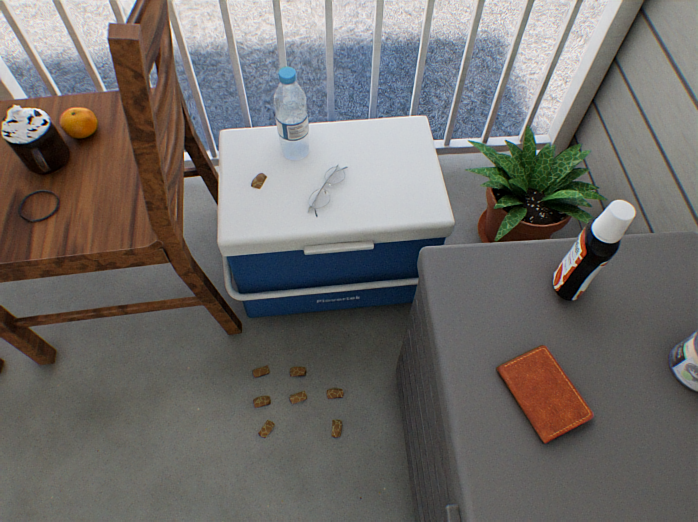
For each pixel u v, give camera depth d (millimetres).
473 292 780
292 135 1065
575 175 1298
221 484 1142
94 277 1400
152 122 713
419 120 1198
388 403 1236
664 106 1113
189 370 1272
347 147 1153
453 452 673
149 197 841
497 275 795
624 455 663
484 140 1509
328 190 1091
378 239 1068
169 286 1389
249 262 1103
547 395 687
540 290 783
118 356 1288
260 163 1126
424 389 873
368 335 1324
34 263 919
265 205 1069
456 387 706
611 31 1209
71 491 1131
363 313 1355
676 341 743
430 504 881
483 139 1505
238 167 1120
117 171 1019
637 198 1226
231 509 1117
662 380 714
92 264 962
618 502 635
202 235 1472
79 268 967
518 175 1319
